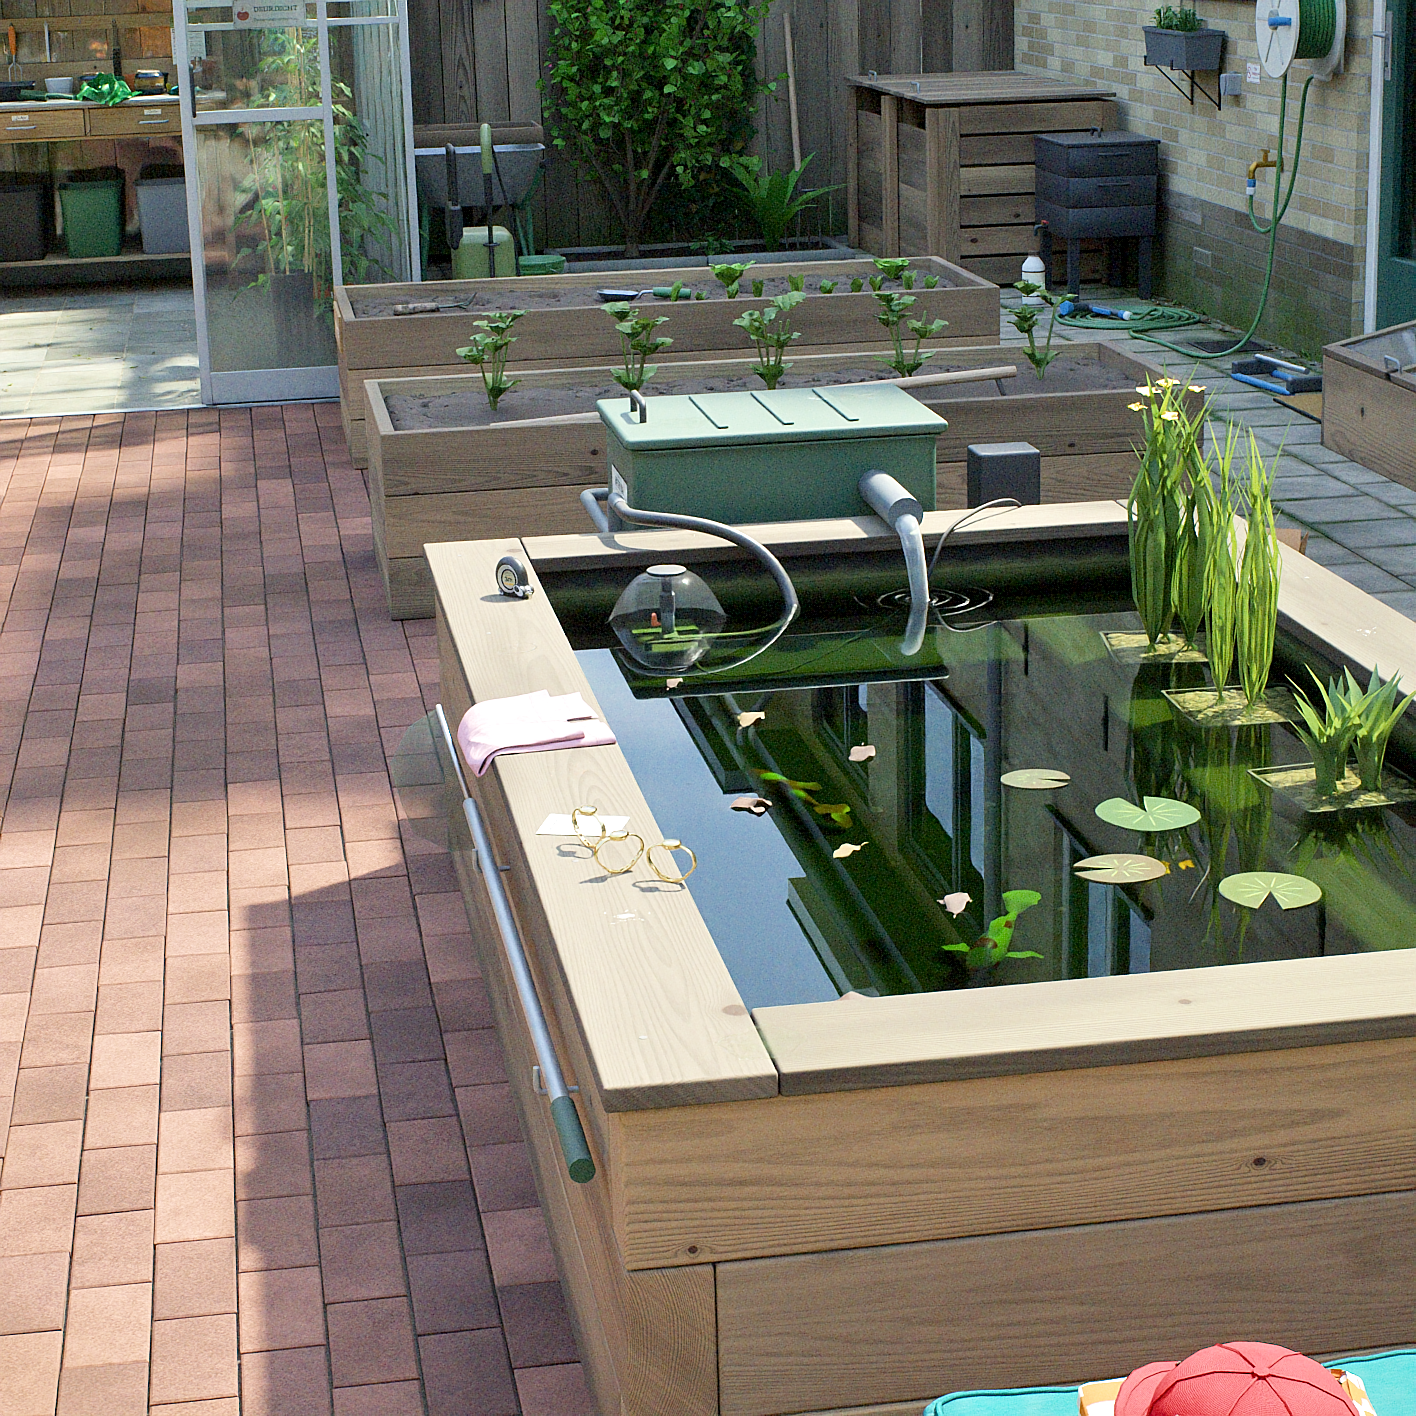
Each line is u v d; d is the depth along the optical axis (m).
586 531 6.812
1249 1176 2.886
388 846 5.193
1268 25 9.391
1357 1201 2.916
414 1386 3.308
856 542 4.988
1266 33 9.625
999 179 11.853
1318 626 4.311
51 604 7.094
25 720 6.104
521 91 13.217
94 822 5.376
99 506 8.198
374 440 7.010
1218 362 10.038
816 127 13.483
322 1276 3.603
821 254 13.019
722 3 12.670
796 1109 2.785
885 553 5.057
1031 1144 2.836
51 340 11.348
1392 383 7.977
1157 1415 2.288
